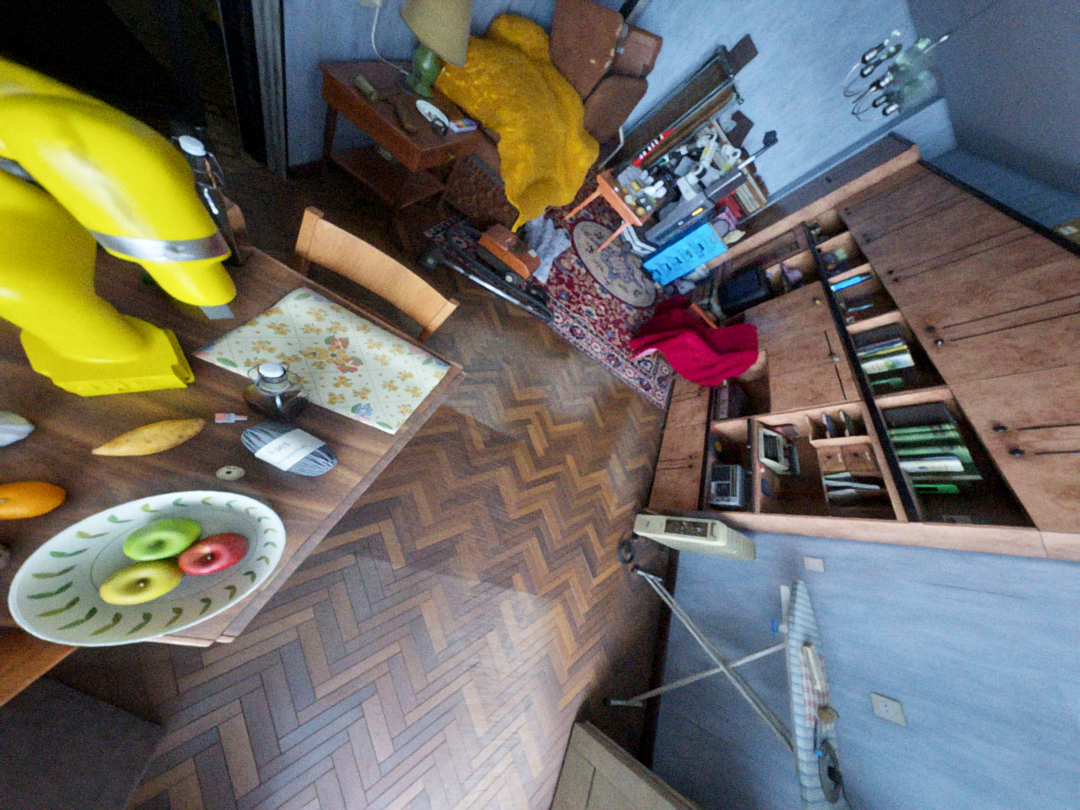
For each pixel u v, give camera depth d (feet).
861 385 5.827
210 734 2.816
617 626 5.859
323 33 3.611
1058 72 5.871
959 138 10.396
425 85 4.480
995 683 3.640
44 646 1.278
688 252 11.267
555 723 4.630
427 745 3.684
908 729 3.807
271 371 1.287
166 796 2.592
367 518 4.053
